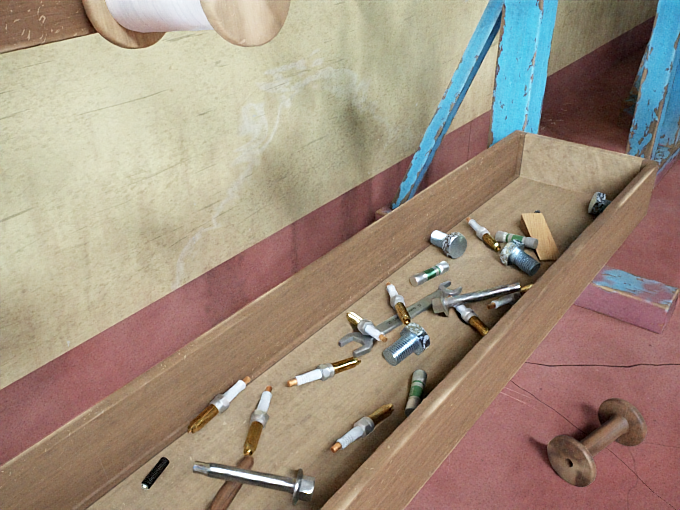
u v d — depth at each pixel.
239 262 1.058
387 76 1.229
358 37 1.124
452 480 0.793
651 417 0.879
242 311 0.624
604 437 0.797
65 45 0.719
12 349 0.782
